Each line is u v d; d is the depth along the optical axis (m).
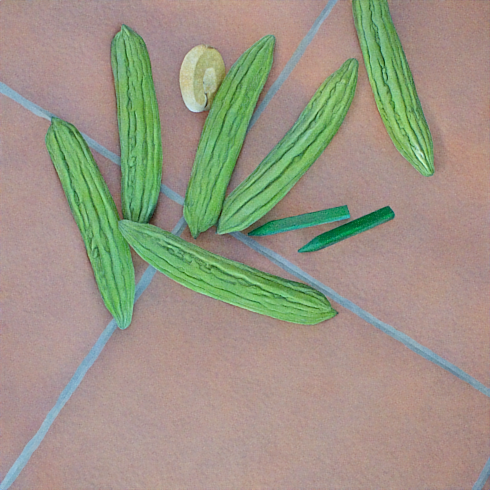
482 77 0.786
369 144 0.771
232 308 0.741
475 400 0.730
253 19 0.792
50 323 0.735
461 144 0.773
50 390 0.724
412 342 0.738
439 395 0.730
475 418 0.727
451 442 0.723
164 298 0.741
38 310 0.737
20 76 0.777
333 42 0.789
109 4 0.792
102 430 0.719
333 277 0.748
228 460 0.716
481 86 0.784
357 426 0.724
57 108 0.772
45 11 0.789
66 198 0.756
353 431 0.723
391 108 0.744
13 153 0.763
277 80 0.781
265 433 0.721
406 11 0.796
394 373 0.733
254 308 0.714
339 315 0.741
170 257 0.706
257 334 0.737
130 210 0.730
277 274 0.747
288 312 0.714
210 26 0.790
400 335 0.739
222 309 0.740
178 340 0.734
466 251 0.754
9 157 0.762
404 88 0.745
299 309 0.713
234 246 0.751
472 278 0.750
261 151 0.768
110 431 0.719
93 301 0.739
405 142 0.733
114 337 0.734
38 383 0.725
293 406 0.726
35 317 0.736
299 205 0.759
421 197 0.763
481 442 0.723
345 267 0.749
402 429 0.724
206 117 0.773
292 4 0.795
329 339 0.737
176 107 0.774
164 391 0.726
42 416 0.720
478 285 0.749
